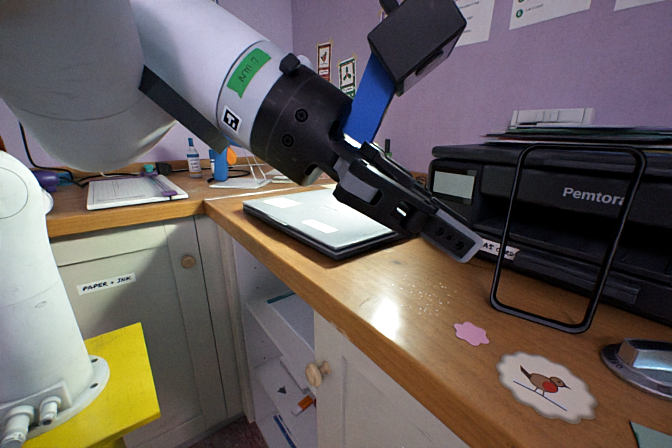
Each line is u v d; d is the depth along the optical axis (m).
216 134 0.214
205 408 0.953
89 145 0.179
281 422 0.973
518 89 0.681
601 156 0.294
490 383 0.216
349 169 0.161
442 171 0.427
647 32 0.508
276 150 0.198
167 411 0.884
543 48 0.628
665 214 0.259
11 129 0.928
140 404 0.366
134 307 0.752
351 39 1.074
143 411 0.358
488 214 0.422
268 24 1.296
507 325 0.279
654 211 0.265
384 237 0.454
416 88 0.897
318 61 1.250
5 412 0.314
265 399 0.993
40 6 0.117
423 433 0.292
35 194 0.307
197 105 0.205
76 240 0.640
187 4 0.188
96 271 0.683
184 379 0.889
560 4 0.591
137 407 0.363
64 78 0.143
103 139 0.179
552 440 0.177
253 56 0.186
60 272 0.644
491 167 0.372
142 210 0.672
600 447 0.173
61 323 0.343
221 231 0.786
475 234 0.197
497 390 0.210
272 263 0.443
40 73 0.138
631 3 0.516
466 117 0.791
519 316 0.290
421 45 0.164
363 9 1.001
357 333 0.294
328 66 1.204
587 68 0.579
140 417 0.350
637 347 0.218
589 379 0.220
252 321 0.876
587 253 0.308
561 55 0.607
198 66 0.188
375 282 0.354
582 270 0.309
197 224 0.783
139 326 0.508
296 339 0.698
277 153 0.199
